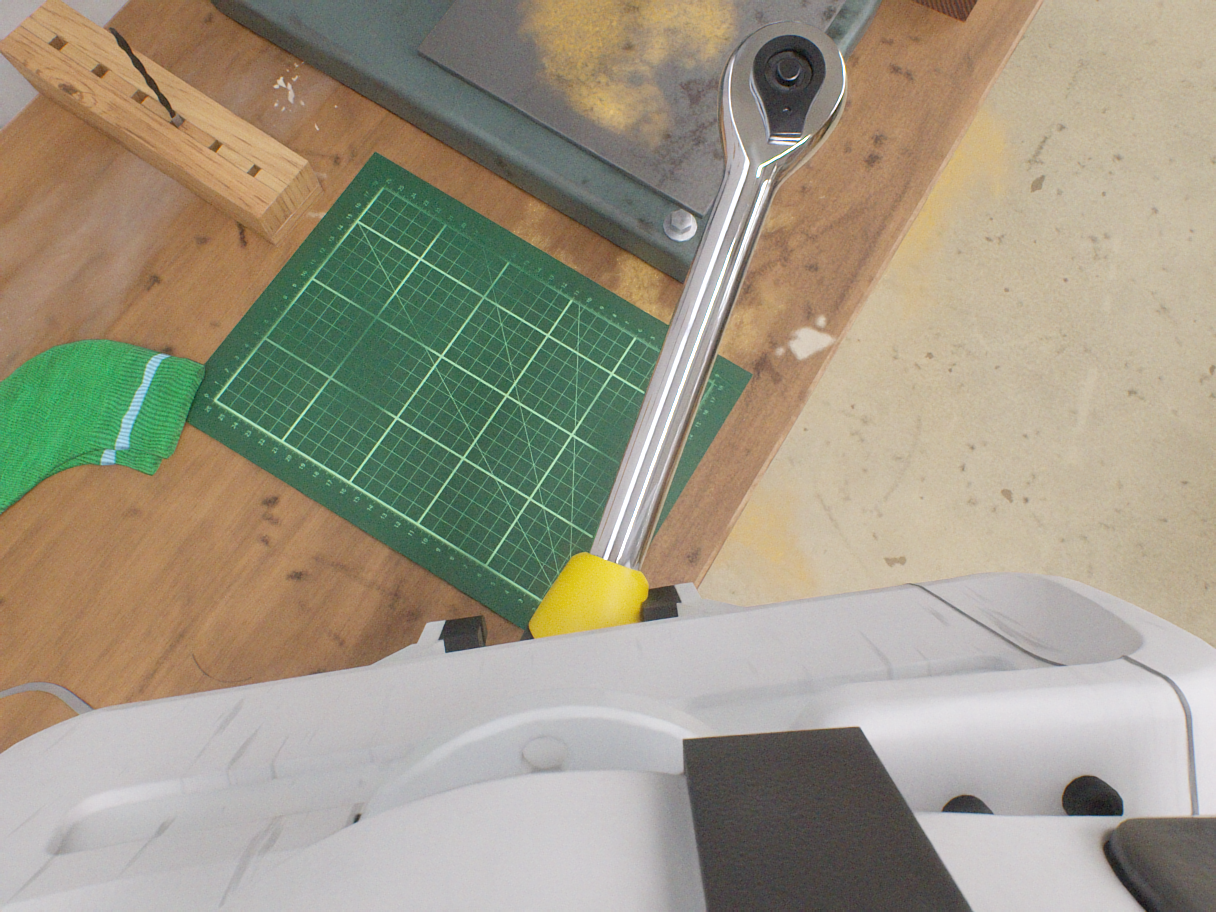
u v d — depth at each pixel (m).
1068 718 0.102
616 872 0.055
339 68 0.572
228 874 0.105
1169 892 0.059
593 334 0.556
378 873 0.058
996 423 1.473
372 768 0.131
